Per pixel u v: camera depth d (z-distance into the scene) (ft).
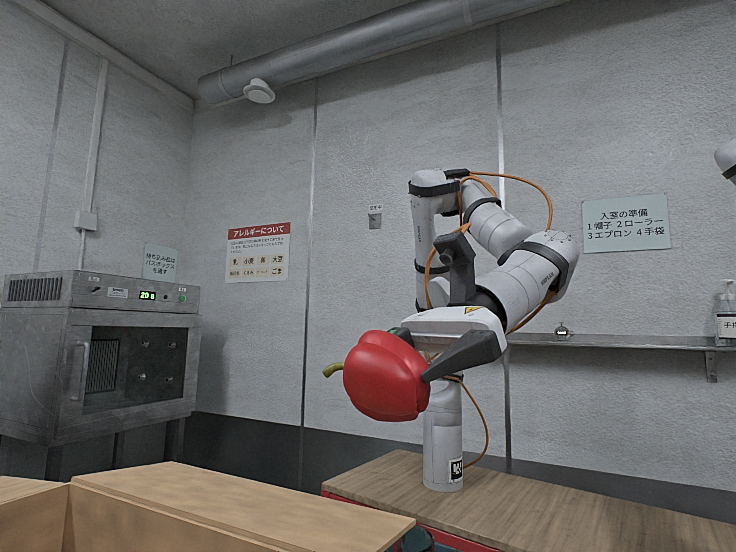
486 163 5.245
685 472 3.955
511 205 5.033
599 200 4.597
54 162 5.683
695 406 3.990
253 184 6.999
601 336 4.403
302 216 6.439
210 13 5.745
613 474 4.203
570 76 4.933
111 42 6.381
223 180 7.338
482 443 4.805
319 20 5.832
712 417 3.922
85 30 6.115
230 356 6.700
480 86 5.424
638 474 4.114
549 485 3.073
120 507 1.074
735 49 4.242
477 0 4.638
